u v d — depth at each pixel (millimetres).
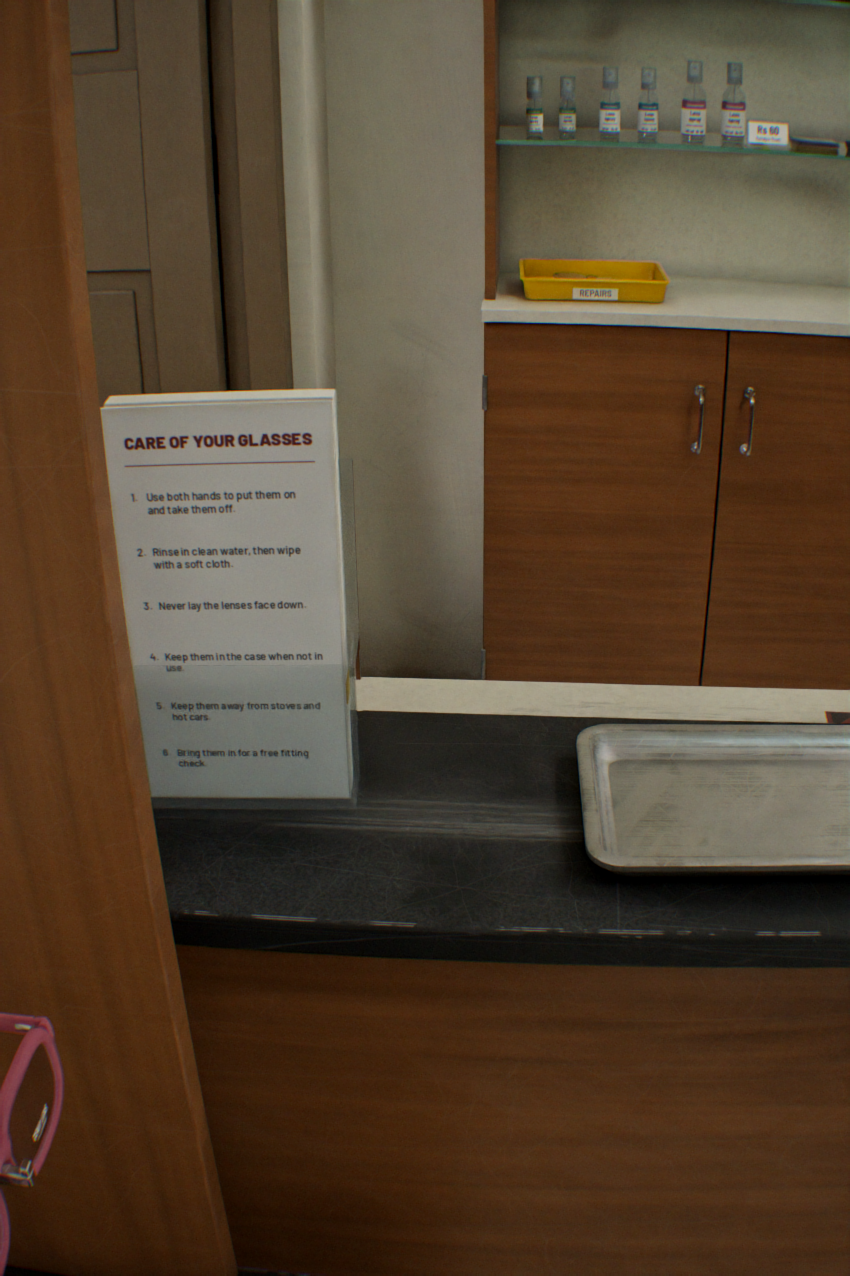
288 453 551
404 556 2613
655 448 2157
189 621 590
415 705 1183
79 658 438
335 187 2266
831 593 2254
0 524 415
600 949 555
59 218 364
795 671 2336
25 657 440
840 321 2022
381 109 2190
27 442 401
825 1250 700
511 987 610
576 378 2111
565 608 2316
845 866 563
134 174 1998
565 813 629
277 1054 647
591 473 2189
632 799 631
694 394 2104
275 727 617
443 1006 620
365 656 2732
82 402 394
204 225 2018
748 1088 633
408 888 581
